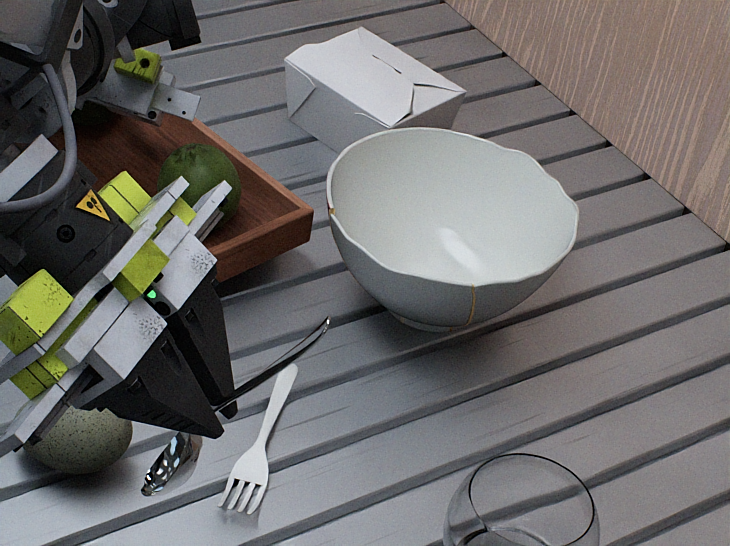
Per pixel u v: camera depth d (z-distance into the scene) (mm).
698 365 1187
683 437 1121
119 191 751
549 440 1098
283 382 1102
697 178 1329
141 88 1141
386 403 1104
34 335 647
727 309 1246
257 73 1428
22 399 1057
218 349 738
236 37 1466
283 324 1155
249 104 1380
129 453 1042
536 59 1476
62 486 1001
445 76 1464
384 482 1044
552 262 1092
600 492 1066
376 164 1199
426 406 1109
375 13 1543
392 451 1068
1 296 1135
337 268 1223
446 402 1121
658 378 1168
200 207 768
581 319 1209
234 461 1040
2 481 997
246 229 1181
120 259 686
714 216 1324
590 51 1405
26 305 649
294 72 1328
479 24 1539
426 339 1165
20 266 684
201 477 1024
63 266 681
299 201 1180
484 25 1532
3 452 646
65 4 664
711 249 1311
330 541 997
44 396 654
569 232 1143
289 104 1356
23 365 658
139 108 1139
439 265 1217
